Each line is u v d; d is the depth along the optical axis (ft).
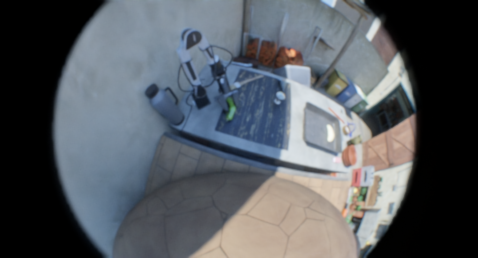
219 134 1.799
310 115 1.969
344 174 3.793
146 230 0.298
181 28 1.110
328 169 1.549
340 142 1.563
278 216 0.490
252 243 0.320
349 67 3.656
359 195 2.785
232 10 2.212
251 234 0.379
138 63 0.782
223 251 0.272
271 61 5.922
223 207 0.595
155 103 1.121
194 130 1.819
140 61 0.796
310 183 1.384
